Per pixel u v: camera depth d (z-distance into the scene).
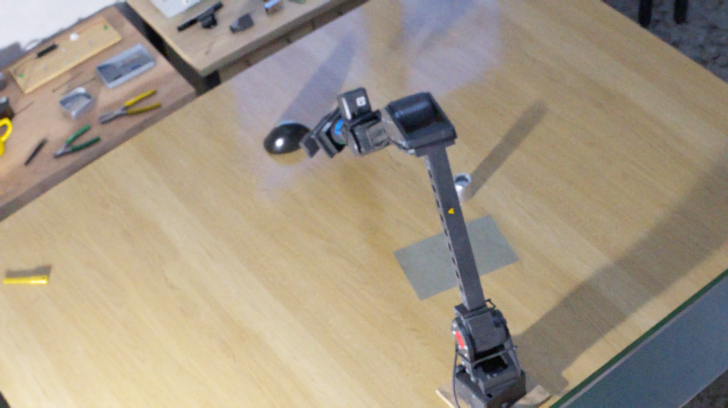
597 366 2.125
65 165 2.518
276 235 2.310
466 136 2.463
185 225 2.331
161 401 2.087
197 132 2.489
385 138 2.014
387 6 2.729
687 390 2.786
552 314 2.192
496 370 2.019
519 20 2.689
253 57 2.797
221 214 2.346
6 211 2.473
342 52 2.631
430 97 1.817
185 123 2.507
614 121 2.487
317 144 2.331
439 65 2.597
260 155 2.441
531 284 2.232
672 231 2.307
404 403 2.082
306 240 2.301
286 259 2.274
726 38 3.878
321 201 2.361
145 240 2.310
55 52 2.738
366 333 2.170
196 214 2.348
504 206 2.347
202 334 2.172
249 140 2.469
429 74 2.580
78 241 2.314
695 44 3.857
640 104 2.518
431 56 2.616
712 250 2.279
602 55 2.614
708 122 2.487
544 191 2.369
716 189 2.373
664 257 2.269
